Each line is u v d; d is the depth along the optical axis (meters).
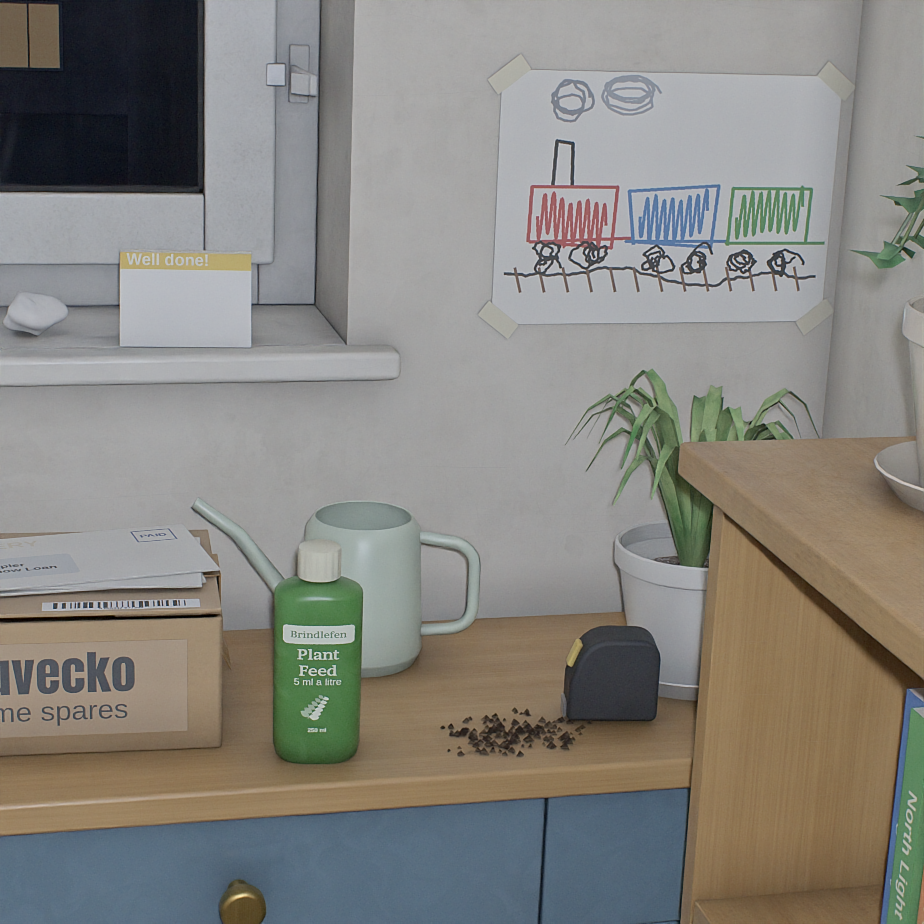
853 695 1.241
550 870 1.390
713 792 1.237
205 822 1.314
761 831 1.255
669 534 1.563
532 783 1.351
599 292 1.597
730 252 1.614
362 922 1.364
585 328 1.604
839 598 0.964
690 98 1.567
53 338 1.536
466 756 1.365
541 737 1.402
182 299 1.525
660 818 1.400
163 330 1.521
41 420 1.519
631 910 1.416
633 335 1.616
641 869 1.408
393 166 1.527
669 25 1.547
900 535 1.020
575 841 1.388
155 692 1.341
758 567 1.198
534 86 1.534
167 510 1.564
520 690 1.486
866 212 1.584
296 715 1.328
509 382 1.602
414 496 1.611
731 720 1.225
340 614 1.310
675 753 1.384
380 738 1.389
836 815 1.265
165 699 1.343
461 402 1.597
